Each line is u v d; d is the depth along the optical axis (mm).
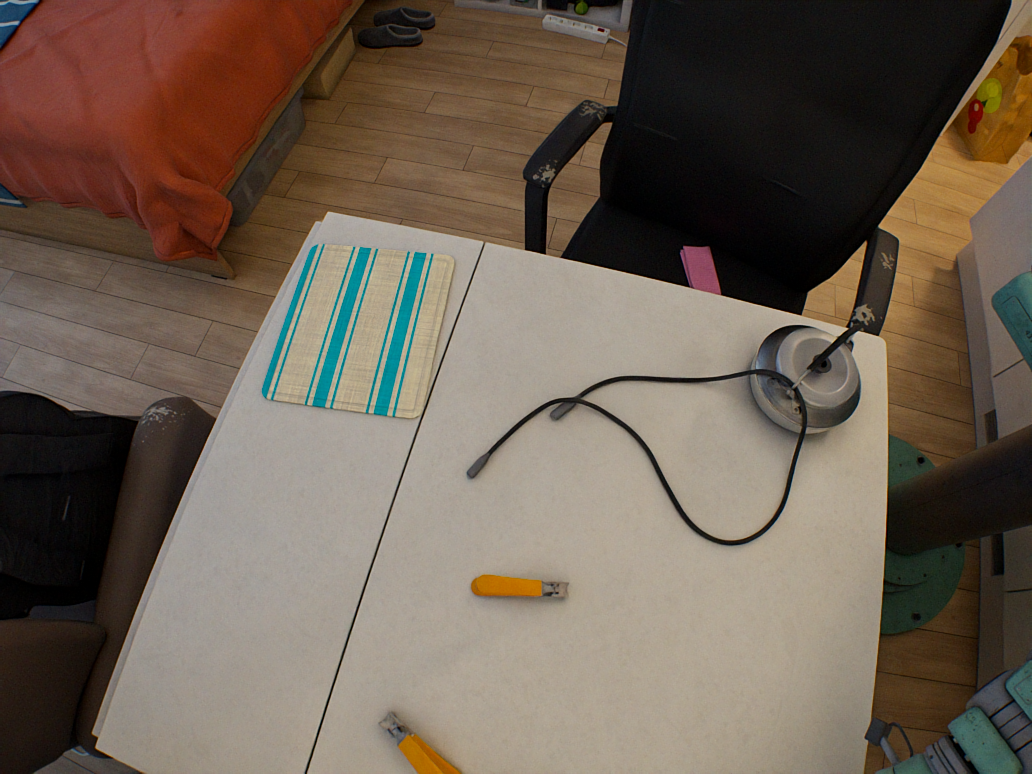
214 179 1414
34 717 587
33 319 1622
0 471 620
